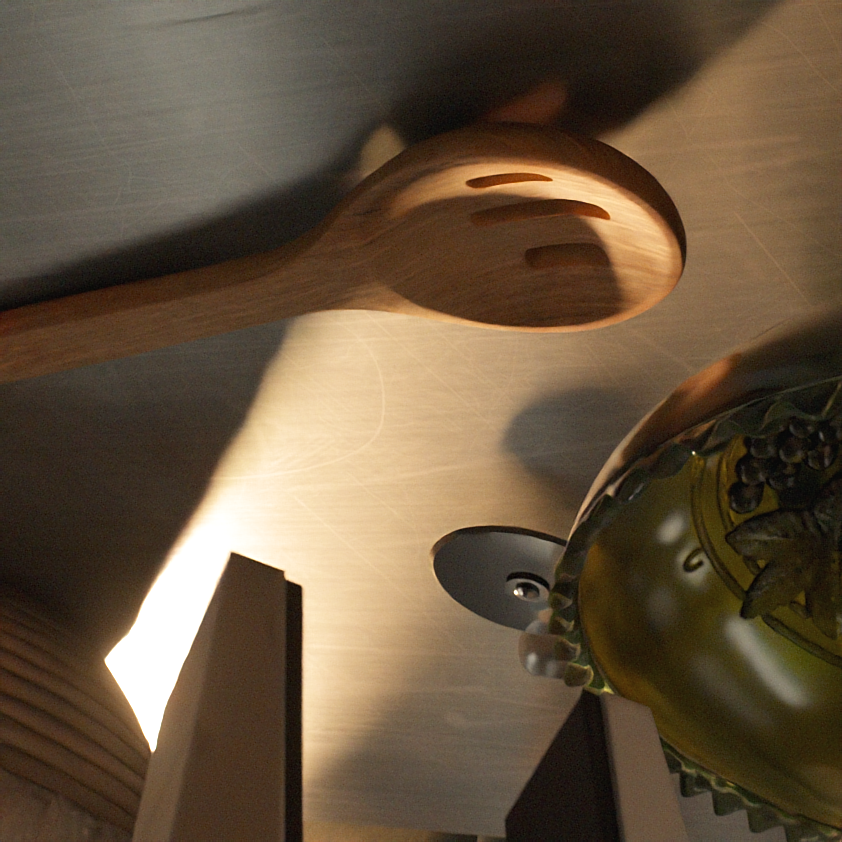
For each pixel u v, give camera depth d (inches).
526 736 26.07
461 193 14.71
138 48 14.76
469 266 15.53
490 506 20.21
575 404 17.92
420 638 23.89
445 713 26.04
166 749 5.35
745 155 14.14
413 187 14.47
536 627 21.68
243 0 13.96
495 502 20.10
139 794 24.62
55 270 18.05
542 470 19.23
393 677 25.31
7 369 19.05
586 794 5.69
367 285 15.86
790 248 15.01
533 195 14.51
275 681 5.19
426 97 14.44
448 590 21.37
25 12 14.70
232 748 4.94
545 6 13.25
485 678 24.55
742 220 14.84
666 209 13.60
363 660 25.03
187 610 24.96
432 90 14.35
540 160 13.47
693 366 16.85
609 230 14.37
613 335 16.72
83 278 18.05
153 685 27.93
